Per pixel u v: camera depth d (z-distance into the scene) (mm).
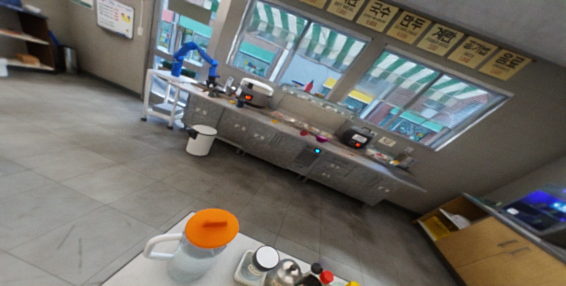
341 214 2094
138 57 2699
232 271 448
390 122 2327
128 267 377
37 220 922
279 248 1329
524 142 2039
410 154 2415
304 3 1916
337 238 1678
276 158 2329
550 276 1277
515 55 1708
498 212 1890
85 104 2180
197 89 2000
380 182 2162
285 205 1842
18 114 1581
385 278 1452
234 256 486
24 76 2243
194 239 285
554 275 1265
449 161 2336
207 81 1806
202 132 1862
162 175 1565
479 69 1818
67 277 775
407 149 2383
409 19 1765
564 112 1833
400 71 2024
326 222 1841
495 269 1536
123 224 1065
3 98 1703
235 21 2156
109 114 2179
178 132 2436
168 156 1852
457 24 1701
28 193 1023
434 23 1741
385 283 1405
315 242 1524
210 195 1563
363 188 2263
